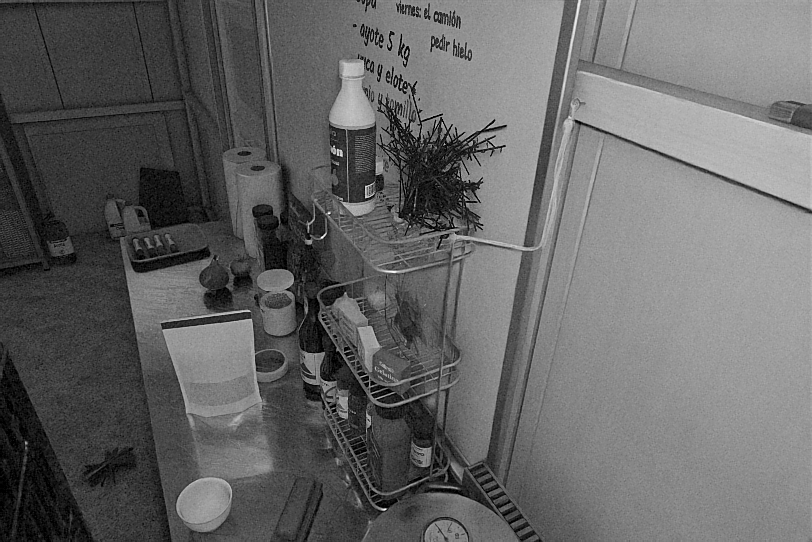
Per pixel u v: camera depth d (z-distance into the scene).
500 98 0.672
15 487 1.231
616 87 0.533
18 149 3.264
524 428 0.907
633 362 0.659
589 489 0.789
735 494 0.573
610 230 0.645
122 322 2.858
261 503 0.980
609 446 0.731
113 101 3.466
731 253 0.518
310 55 1.238
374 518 0.963
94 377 2.503
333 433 1.089
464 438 0.972
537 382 0.845
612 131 0.549
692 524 0.634
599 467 0.759
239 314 1.058
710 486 0.599
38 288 3.097
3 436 1.225
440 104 0.797
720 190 0.514
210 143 3.330
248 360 1.118
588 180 0.659
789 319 0.484
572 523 0.846
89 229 3.664
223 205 3.423
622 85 0.527
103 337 2.748
